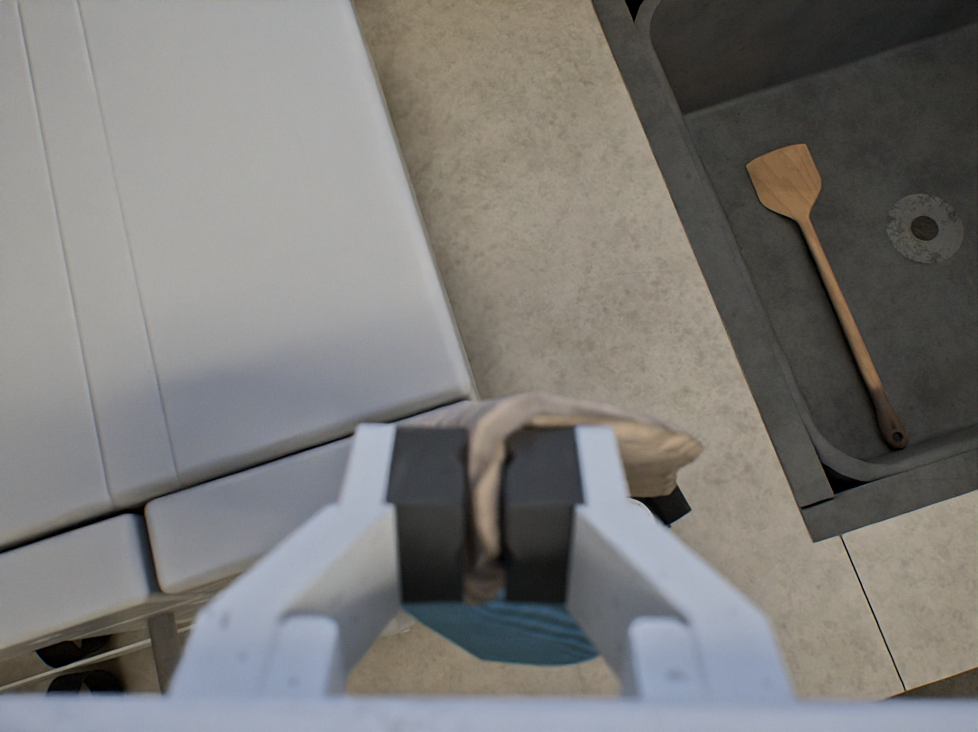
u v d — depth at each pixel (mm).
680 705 62
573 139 569
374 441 101
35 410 257
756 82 758
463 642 151
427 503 92
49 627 242
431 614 139
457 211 560
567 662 136
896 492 495
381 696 484
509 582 100
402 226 266
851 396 700
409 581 100
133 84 285
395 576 97
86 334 263
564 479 96
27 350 262
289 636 75
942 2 726
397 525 94
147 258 268
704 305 533
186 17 291
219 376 256
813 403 700
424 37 597
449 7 602
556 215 555
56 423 256
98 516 254
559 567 98
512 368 530
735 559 492
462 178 566
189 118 281
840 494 496
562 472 97
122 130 281
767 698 70
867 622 479
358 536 87
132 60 288
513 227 555
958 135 755
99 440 254
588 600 95
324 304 261
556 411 105
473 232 556
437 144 574
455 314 541
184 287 265
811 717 61
